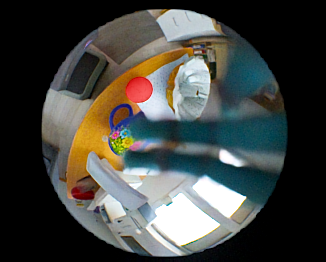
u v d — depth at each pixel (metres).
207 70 0.180
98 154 0.179
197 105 0.317
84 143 0.129
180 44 0.582
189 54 0.177
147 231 0.291
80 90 0.230
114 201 0.263
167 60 0.160
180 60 0.180
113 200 0.254
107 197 0.199
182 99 0.301
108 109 0.148
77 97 0.247
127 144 0.141
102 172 0.134
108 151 0.206
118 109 0.162
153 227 0.364
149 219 0.144
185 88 0.222
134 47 0.387
